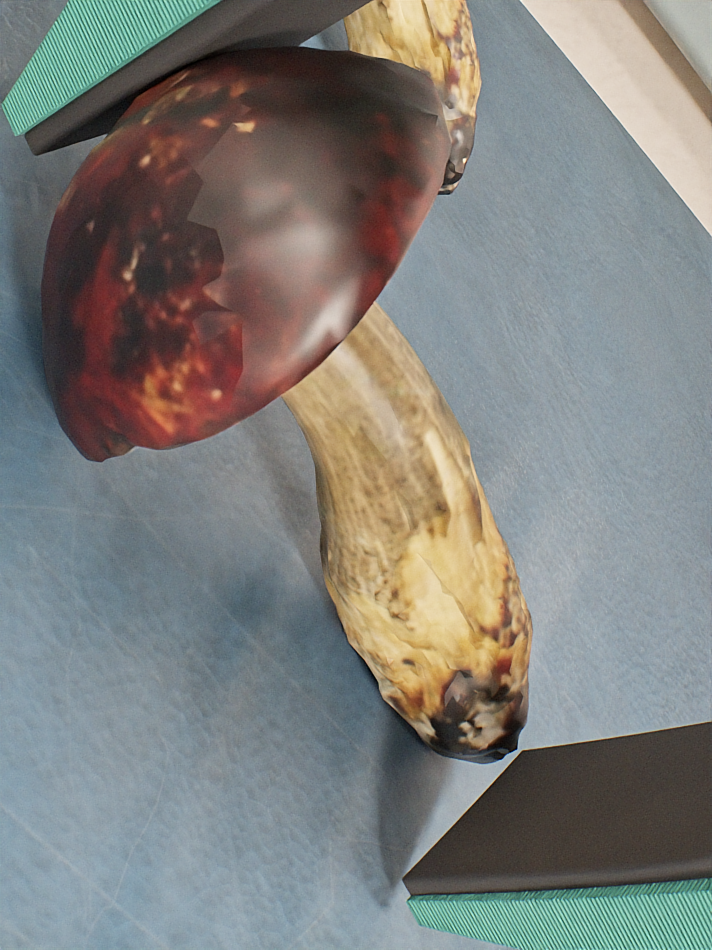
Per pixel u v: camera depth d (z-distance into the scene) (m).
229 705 0.098
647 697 0.156
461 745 0.108
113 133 0.093
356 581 0.101
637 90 0.486
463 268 0.173
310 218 0.081
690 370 0.231
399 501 0.096
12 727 0.080
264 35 0.099
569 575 0.155
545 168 0.217
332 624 0.114
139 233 0.084
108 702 0.088
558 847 0.092
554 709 0.137
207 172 0.084
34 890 0.074
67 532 0.094
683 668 0.169
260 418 0.121
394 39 0.165
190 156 0.085
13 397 0.097
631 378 0.204
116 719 0.088
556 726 0.135
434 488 0.096
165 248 0.083
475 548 0.103
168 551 0.102
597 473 0.176
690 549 0.191
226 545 0.108
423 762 0.113
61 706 0.085
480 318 0.170
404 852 0.104
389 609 0.102
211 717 0.096
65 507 0.095
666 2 0.435
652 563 0.177
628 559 0.171
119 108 0.101
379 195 0.082
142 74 0.095
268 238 0.081
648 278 0.235
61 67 0.099
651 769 0.098
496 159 0.201
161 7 0.092
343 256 0.080
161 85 0.094
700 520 0.200
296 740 0.102
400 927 0.099
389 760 0.110
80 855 0.079
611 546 0.169
